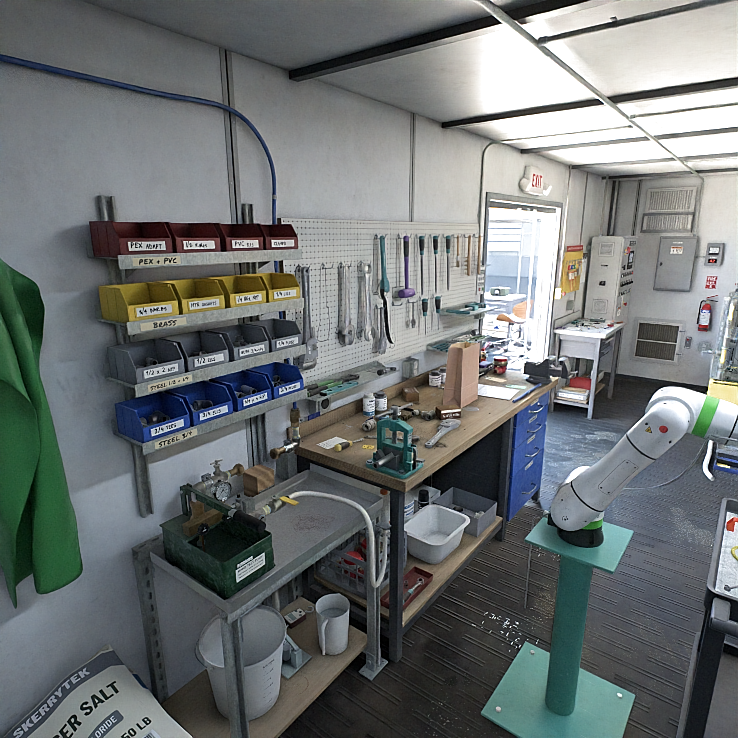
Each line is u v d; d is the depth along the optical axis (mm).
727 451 4231
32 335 1410
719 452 4251
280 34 1642
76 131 1442
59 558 1460
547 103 2522
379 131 2507
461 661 2237
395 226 2693
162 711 1489
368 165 2480
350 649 2140
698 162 4248
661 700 2046
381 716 1983
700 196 5727
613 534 1824
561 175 4682
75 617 1661
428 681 2138
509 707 2004
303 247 2183
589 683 2110
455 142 3097
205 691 1945
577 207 5210
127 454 1717
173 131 1669
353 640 2187
